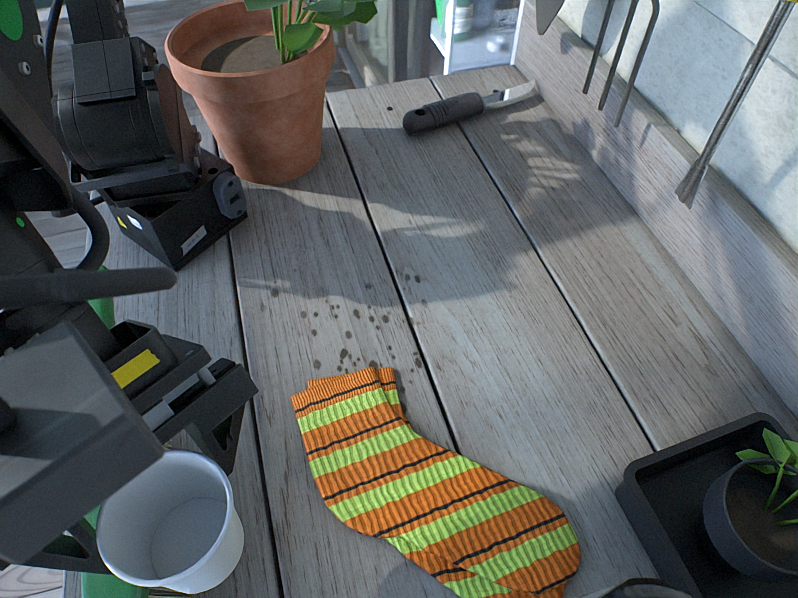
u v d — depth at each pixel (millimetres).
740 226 425
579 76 594
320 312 476
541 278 500
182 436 405
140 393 216
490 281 498
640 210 546
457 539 352
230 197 501
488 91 694
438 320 471
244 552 354
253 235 534
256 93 465
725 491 312
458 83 706
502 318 472
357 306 480
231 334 462
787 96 393
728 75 439
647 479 381
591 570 347
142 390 218
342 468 382
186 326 467
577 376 437
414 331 470
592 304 482
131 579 219
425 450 390
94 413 120
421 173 592
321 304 482
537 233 536
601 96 516
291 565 349
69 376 127
